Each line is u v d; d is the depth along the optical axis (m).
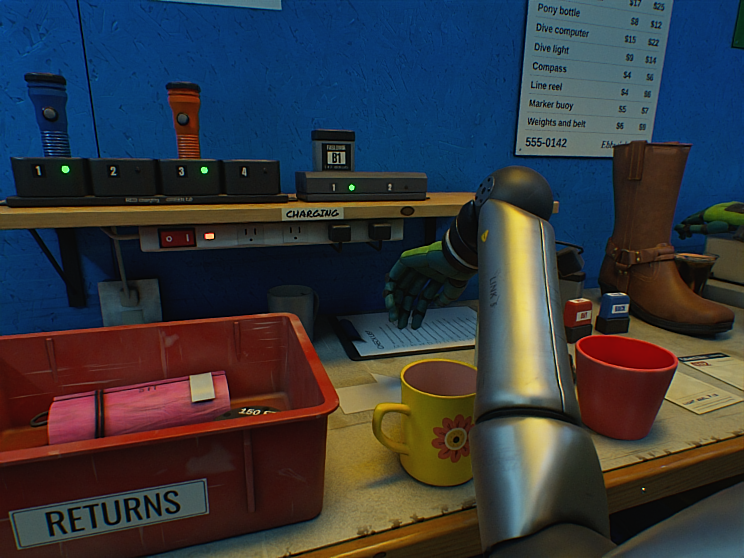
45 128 0.576
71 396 0.500
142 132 0.780
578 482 0.265
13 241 0.757
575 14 0.988
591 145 1.087
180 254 0.848
